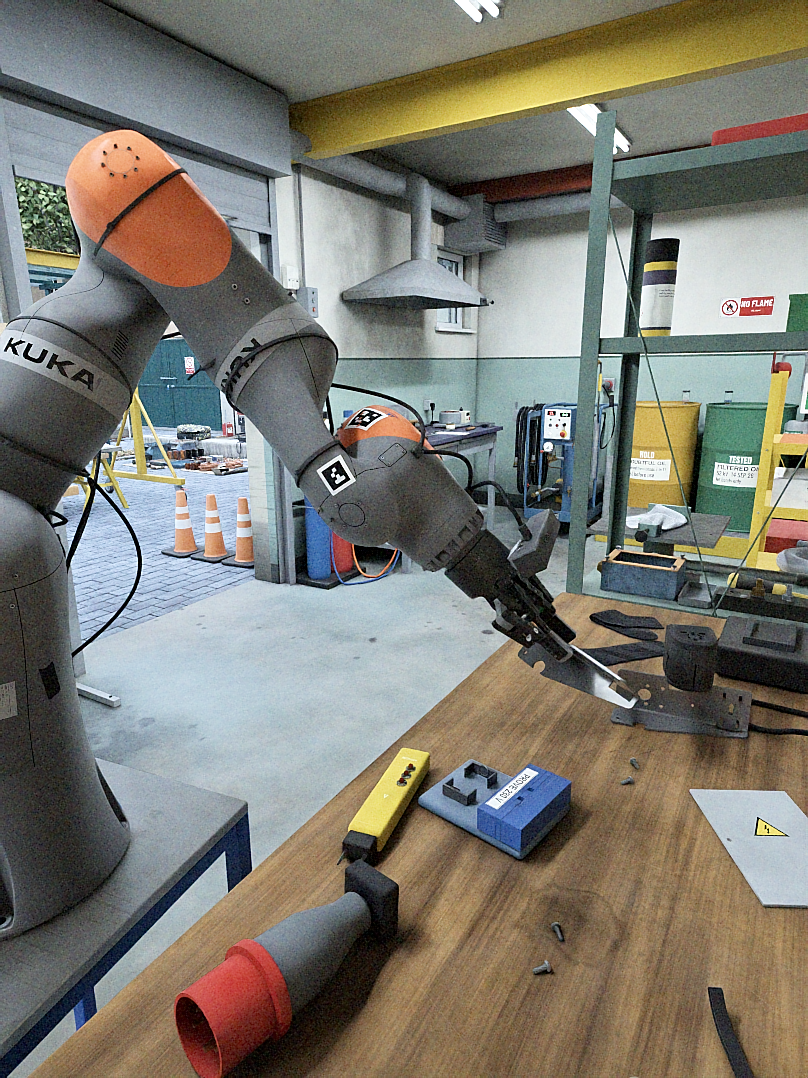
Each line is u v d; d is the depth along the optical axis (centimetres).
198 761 239.2
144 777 95.6
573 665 82.7
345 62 320.4
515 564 72.5
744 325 515.7
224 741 251.5
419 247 459.9
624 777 77.3
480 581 77.5
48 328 68.1
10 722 67.7
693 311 531.1
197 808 88.8
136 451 691.3
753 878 62.1
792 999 51.1
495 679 101.0
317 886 61.7
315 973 48.7
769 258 498.6
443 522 75.5
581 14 279.6
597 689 79.5
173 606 391.3
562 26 289.1
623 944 55.6
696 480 557.2
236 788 223.9
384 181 439.7
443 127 332.5
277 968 46.8
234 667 312.1
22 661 65.9
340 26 286.8
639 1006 50.4
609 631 118.5
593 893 60.7
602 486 567.4
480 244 548.6
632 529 312.5
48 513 75.4
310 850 66.2
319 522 415.6
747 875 62.4
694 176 121.9
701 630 87.1
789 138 109.3
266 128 344.6
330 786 224.4
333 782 226.4
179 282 69.8
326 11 274.8
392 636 345.5
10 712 67.2
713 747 83.2
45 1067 46.7
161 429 1426.8
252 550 471.4
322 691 288.6
